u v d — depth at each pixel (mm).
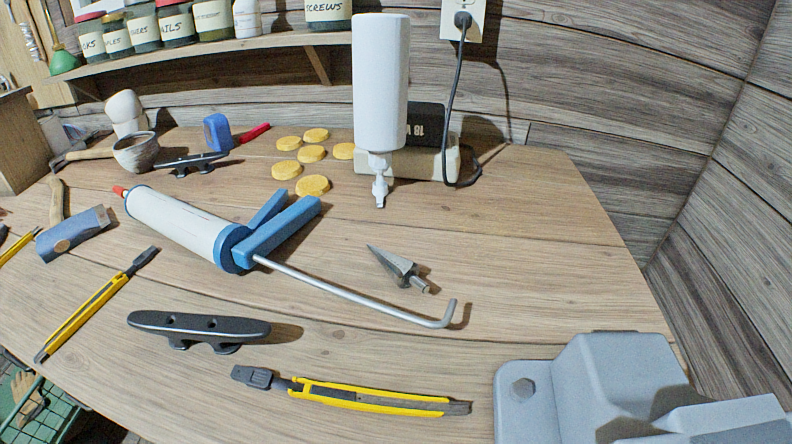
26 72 591
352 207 410
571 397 171
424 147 458
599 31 441
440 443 186
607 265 327
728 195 467
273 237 316
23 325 213
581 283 306
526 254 344
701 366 472
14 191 415
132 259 313
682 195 596
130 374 203
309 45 459
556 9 436
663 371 148
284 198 402
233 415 193
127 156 434
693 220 572
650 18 402
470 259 337
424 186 455
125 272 290
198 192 434
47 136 503
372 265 328
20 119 414
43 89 626
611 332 189
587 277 313
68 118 709
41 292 252
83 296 259
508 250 349
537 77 516
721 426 78
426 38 508
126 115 534
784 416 73
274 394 211
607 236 371
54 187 416
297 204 369
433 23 490
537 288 303
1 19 483
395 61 313
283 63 566
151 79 609
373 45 300
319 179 445
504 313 279
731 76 415
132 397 187
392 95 333
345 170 488
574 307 281
